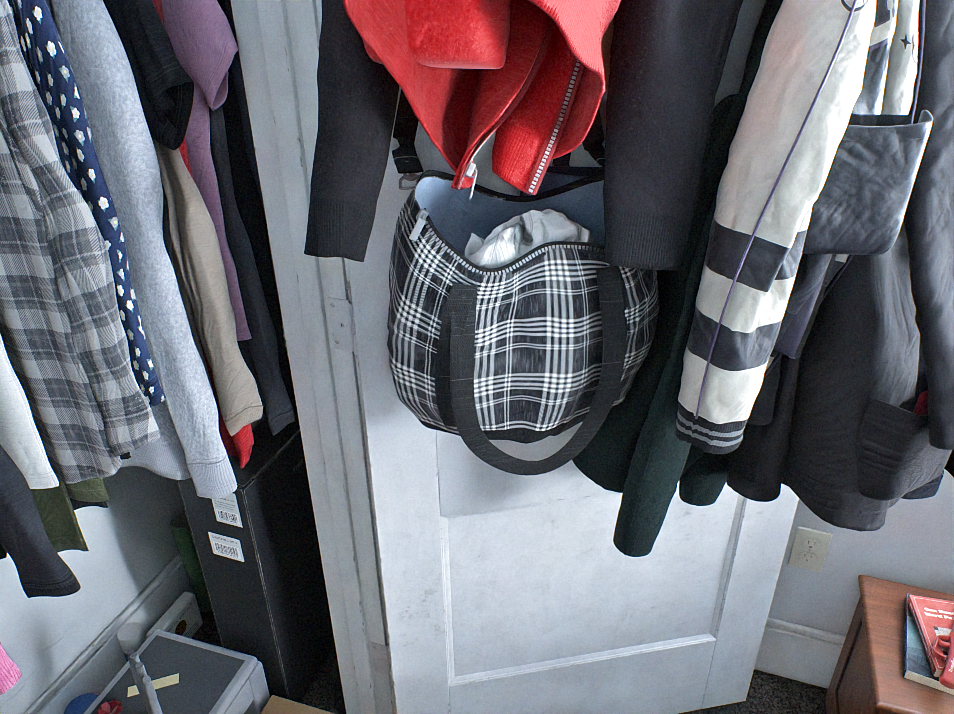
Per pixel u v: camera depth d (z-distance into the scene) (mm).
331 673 1802
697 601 1513
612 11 711
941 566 1510
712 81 781
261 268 1135
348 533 1329
